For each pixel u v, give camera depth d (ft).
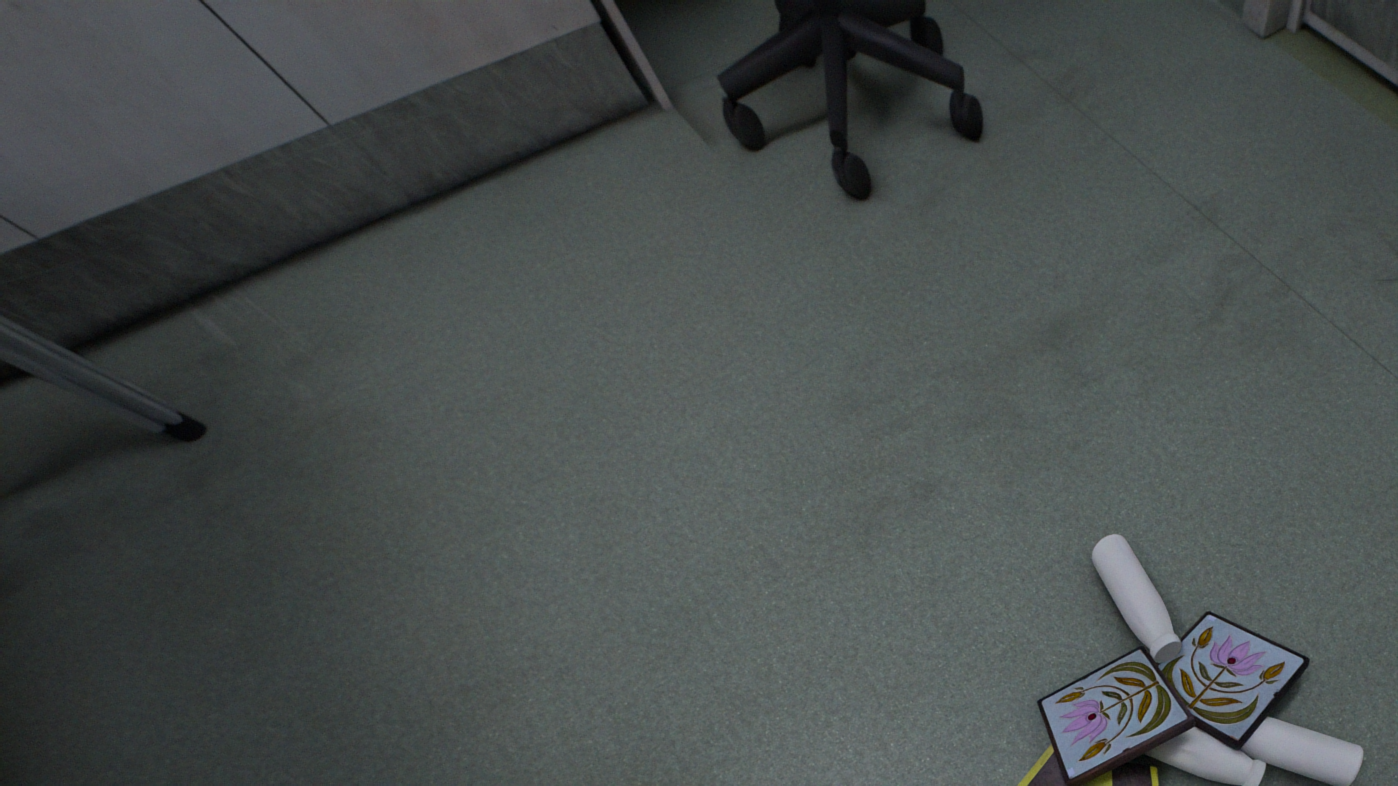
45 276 2.298
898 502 2.256
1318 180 2.805
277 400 2.381
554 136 2.827
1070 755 1.732
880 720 1.998
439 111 2.574
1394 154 2.863
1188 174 2.812
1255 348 2.494
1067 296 2.575
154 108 2.111
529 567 2.163
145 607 2.105
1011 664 2.061
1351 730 1.998
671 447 2.325
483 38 2.420
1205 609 2.130
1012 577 2.163
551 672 2.042
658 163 2.811
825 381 2.427
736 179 2.781
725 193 2.753
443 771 1.937
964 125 2.796
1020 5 3.202
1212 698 1.857
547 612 2.109
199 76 2.118
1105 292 2.584
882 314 2.537
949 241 2.670
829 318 2.529
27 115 1.987
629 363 2.449
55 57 1.947
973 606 2.127
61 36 1.929
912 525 2.226
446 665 2.047
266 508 2.230
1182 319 2.540
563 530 2.210
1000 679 2.045
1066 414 2.385
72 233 2.267
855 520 2.231
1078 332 2.514
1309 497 2.275
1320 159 2.849
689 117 2.911
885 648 2.076
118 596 2.117
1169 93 2.989
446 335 2.487
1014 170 2.812
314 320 2.507
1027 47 3.093
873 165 2.816
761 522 2.226
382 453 2.308
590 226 2.683
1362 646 2.090
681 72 3.014
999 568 2.174
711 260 2.625
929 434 2.351
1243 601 2.140
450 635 2.080
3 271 2.239
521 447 2.320
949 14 3.174
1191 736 1.799
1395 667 2.067
